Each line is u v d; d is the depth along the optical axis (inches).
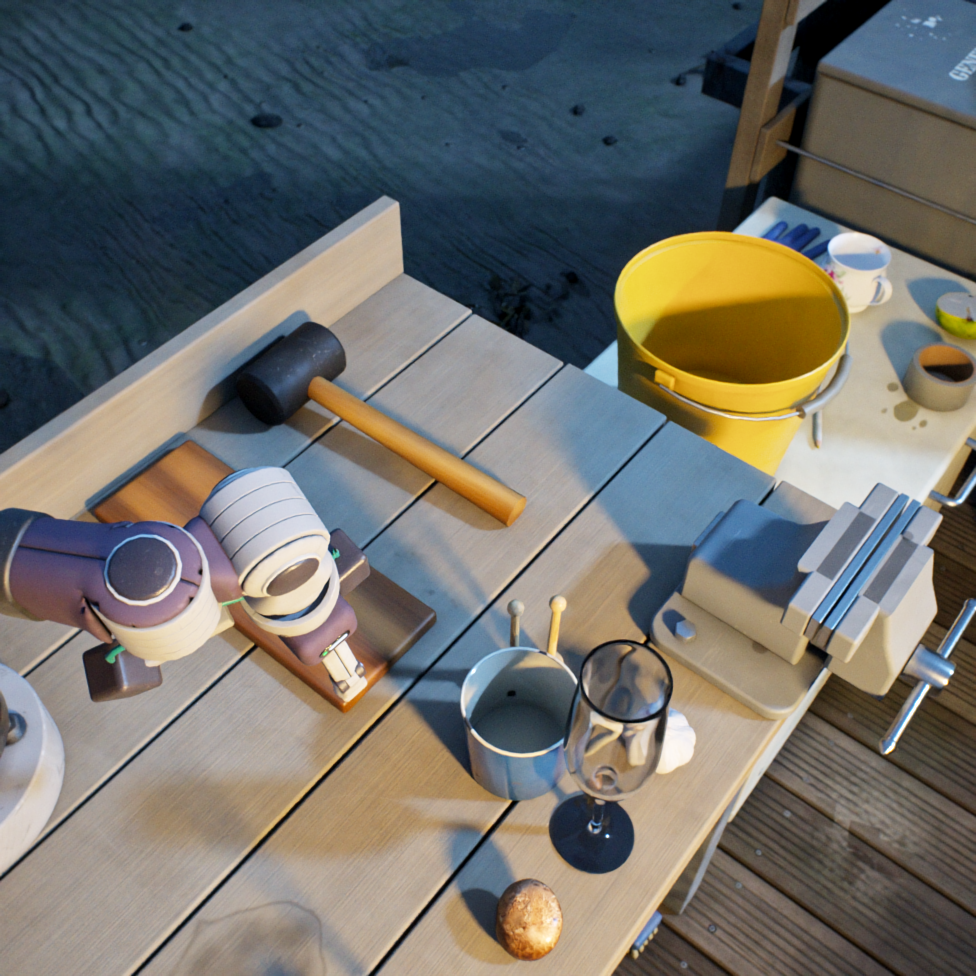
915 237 70.49
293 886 28.78
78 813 30.01
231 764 30.99
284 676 32.86
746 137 71.84
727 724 31.95
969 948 60.14
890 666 29.80
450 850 29.45
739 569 32.03
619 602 34.75
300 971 27.39
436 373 41.51
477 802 30.34
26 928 27.99
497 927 27.44
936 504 71.56
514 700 31.94
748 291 53.45
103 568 15.33
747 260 52.38
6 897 28.50
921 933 60.64
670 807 30.27
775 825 64.63
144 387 36.38
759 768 62.10
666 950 59.91
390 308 43.90
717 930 60.61
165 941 28.07
